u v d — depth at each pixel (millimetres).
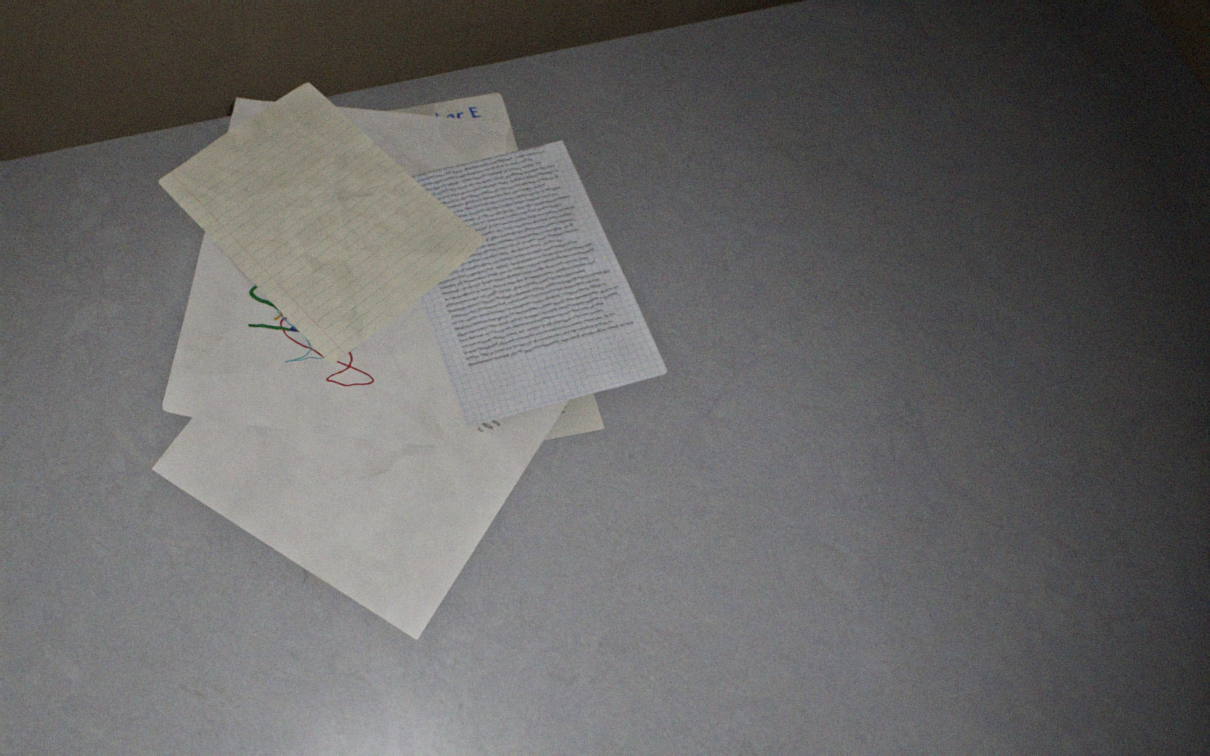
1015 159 661
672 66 694
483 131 673
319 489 577
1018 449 583
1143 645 539
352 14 854
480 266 631
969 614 546
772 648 540
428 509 572
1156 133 668
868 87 685
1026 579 553
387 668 538
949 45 699
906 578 554
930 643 540
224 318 621
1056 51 696
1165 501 570
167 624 548
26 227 649
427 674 537
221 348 612
